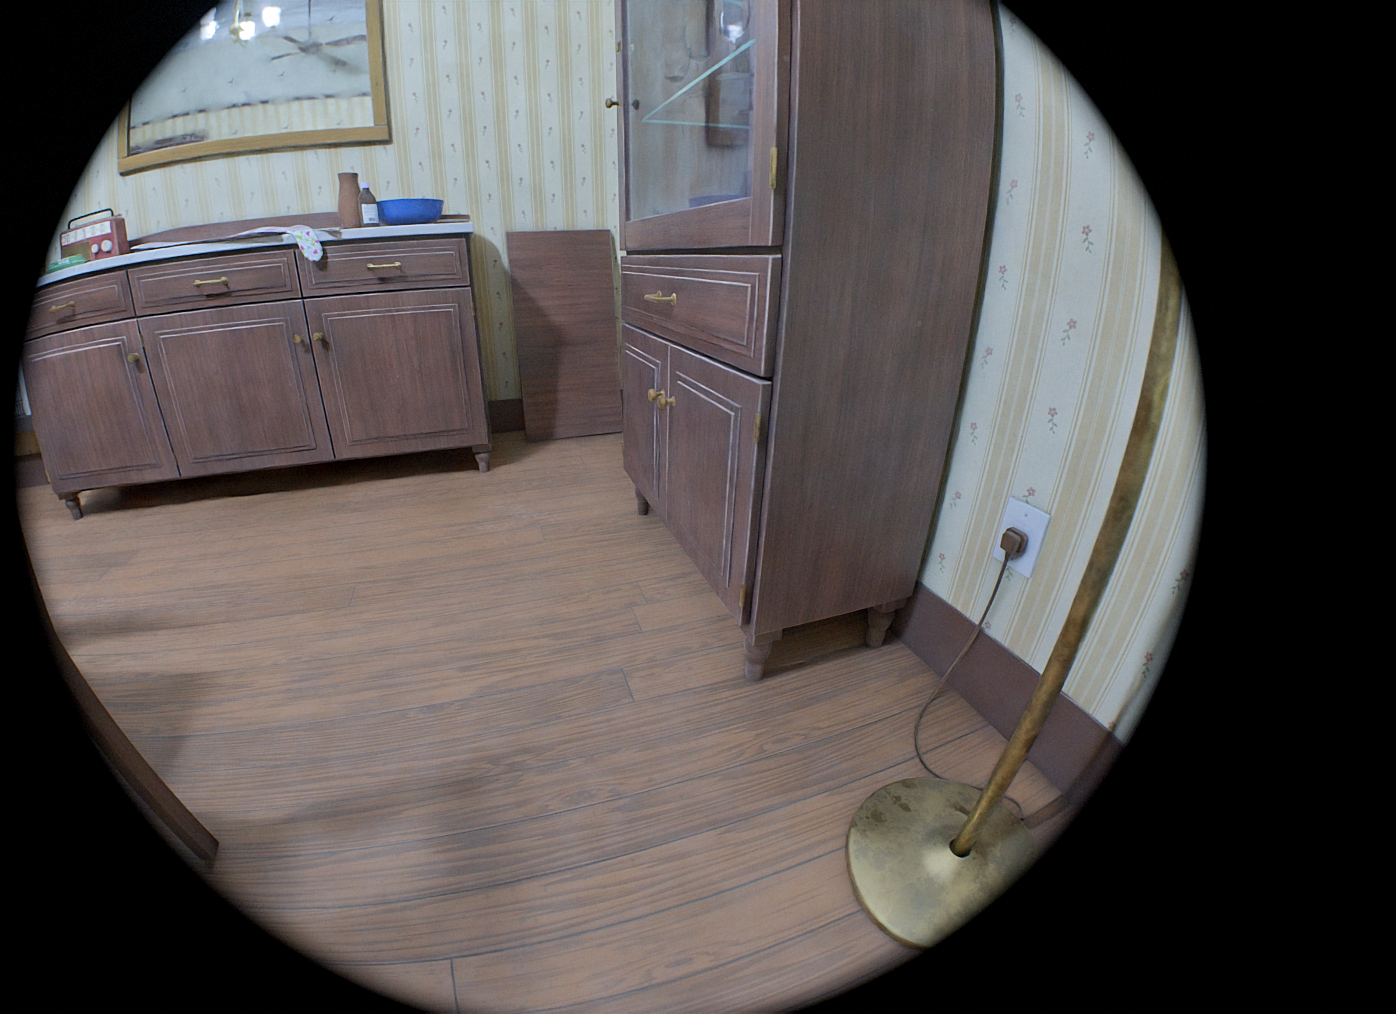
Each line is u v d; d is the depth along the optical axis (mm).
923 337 777
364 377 1702
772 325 719
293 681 986
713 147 1315
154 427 1575
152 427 1573
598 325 2261
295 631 1131
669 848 685
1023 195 688
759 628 904
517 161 2039
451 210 2043
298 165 1838
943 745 809
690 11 1178
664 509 1245
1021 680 772
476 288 2174
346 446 1772
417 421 1798
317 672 1013
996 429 799
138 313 1448
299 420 1693
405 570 1367
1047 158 635
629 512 1646
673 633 1119
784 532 840
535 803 757
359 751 839
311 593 1269
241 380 1600
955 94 650
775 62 596
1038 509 736
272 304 1556
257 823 694
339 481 1931
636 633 1122
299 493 1835
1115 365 597
